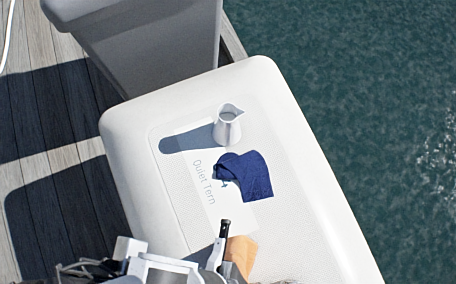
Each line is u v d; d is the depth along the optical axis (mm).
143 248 340
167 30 939
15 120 1503
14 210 1361
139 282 251
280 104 876
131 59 999
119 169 845
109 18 790
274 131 843
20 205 1369
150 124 843
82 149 1462
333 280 725
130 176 820
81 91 1557
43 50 1635
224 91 878
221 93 876
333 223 775
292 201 785
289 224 767
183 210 774
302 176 808
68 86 1565
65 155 1451
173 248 750
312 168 821
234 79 895
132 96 1220
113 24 818
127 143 833
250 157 810
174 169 805
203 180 797
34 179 1411
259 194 787
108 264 317
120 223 1360
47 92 1554
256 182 796
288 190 793
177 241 753
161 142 827
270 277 727
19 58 1620
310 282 724
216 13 956
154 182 797
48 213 1363
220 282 341
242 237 723
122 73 1050
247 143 830
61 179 1414
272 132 841
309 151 847
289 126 855
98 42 858
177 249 748
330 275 729
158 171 804
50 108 1526
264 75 905
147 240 781
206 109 858
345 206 828
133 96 1224
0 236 1319
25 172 1420
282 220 770
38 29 1682
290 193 791
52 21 705
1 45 1650
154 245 767
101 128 895
